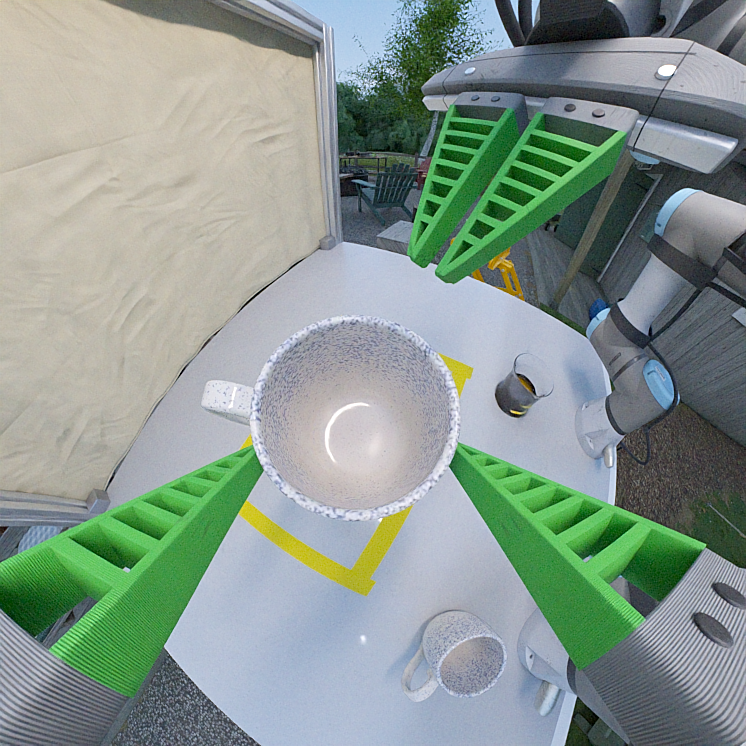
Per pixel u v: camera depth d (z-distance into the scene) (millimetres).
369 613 192
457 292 548
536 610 162
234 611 168
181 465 292
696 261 79
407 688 88
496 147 55
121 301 214
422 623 179
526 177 52
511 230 60
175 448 308
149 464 280
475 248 68
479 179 67
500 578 209
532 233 3383
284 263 578
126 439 277
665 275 123
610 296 2165
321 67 207
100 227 129
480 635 112
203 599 167
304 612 186
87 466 190
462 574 222
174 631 121
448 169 70
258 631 155
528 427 348
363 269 594
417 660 128
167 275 288
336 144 407
